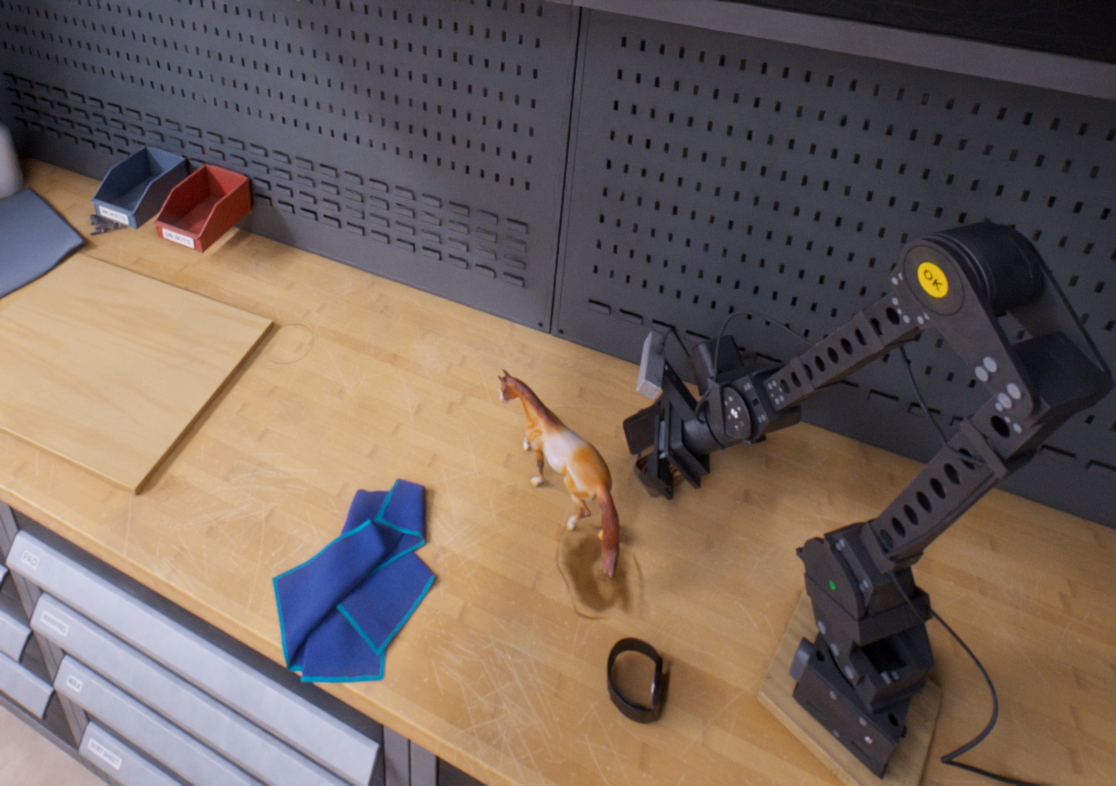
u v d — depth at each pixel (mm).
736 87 895
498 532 883
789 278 964
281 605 801
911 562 653
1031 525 916
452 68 1053
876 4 616
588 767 686
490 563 850
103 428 977
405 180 1172
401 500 908
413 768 773
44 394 1022
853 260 918
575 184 1043
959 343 533
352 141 1186
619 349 1126
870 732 665
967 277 523
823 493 944
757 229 955
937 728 723
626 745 702
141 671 962
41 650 1141
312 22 1230
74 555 937
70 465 942
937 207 931
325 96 1173
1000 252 538
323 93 1172
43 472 932
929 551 882
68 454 941
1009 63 592
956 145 818
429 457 970
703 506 923
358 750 786
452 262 1191
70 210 1425
